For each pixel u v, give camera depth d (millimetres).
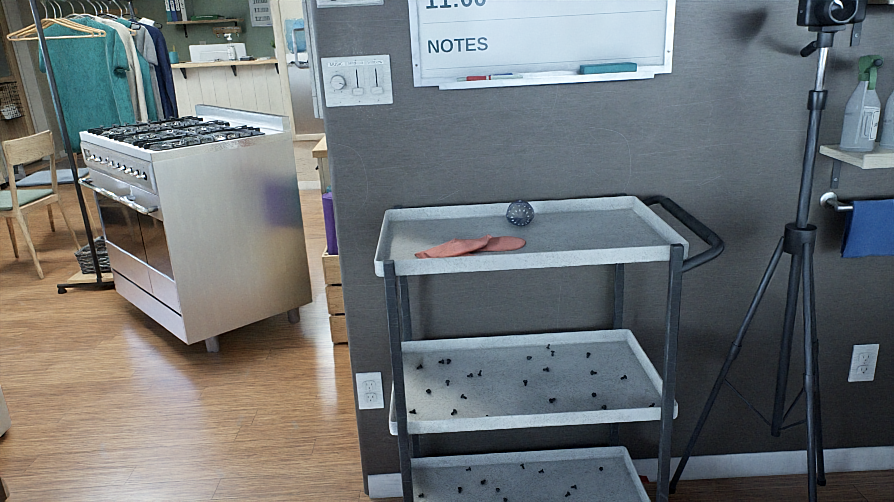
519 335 1851
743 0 1638
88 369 2939
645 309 1895
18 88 7478
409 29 1636
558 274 1853
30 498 2146
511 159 1746
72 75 3782
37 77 7585
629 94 1701
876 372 1980
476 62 1657
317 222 4901
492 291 1864
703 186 1784
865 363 1963
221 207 2860
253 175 2925
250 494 2104
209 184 2805
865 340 1945
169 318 2987
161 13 7908
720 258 1851
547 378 1687
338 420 2464
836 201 1765
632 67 1614
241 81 6192
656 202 1730
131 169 2793
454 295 1865
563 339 1858
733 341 1795
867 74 1612
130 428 2488
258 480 2166
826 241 1844
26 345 3199
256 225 2984
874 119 1627
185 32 7977
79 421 2551
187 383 2778
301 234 3144
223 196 2856
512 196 1778
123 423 2522
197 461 2277
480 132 1721
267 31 8002
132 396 2703
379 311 1874
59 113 3494
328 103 1682
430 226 1675
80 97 3822
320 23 1626
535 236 1560
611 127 1727
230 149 2833
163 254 2839
